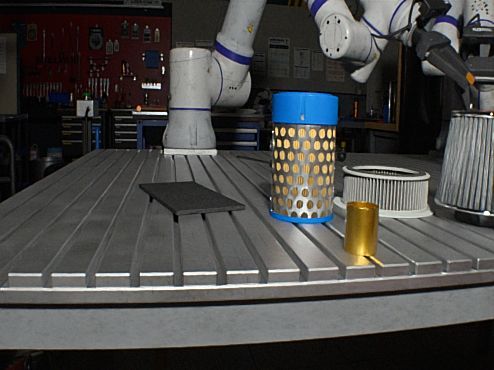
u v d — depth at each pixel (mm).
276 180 655
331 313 472
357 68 1259
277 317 461
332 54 1137
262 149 7422
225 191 862
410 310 490
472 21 1164
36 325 417
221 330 452
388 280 469
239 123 3143
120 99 6606
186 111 1508
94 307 426
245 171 1152
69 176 980
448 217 696
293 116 622
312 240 570
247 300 453
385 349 2095
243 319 455
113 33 6725
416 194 702
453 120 667
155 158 1381
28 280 402
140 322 436
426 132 2650
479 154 623
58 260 466
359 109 7672
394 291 483
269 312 459
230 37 1577
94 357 1471
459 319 505
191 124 1514
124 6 6506
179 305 441
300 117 621
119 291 419
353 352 2070
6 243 486
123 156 1411
